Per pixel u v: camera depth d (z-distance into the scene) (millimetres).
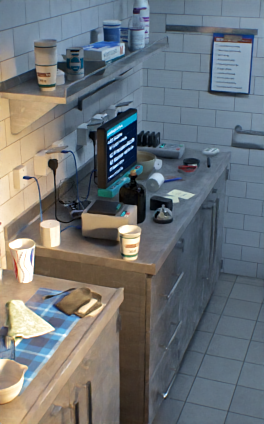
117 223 2522
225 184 3642
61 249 2496
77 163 3155
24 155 2628
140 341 2525
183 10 3698
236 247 4130
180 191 3052
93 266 2468
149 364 2555
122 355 2579
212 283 3664
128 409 2670
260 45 3631
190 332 3246
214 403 3056
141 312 2474
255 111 3775
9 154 2511
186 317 3105
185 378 3226
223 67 3714
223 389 3150
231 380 3213
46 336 1957
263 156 3857
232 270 4198
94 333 1994
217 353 3417
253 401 3070
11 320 1992
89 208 2570
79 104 3077
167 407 3029
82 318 2053
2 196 2502
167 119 3967
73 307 2075
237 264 4171
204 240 3277
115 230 2535
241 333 3588
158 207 2818
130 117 2911
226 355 3402
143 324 2491
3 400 1652
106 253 2466
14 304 2079
